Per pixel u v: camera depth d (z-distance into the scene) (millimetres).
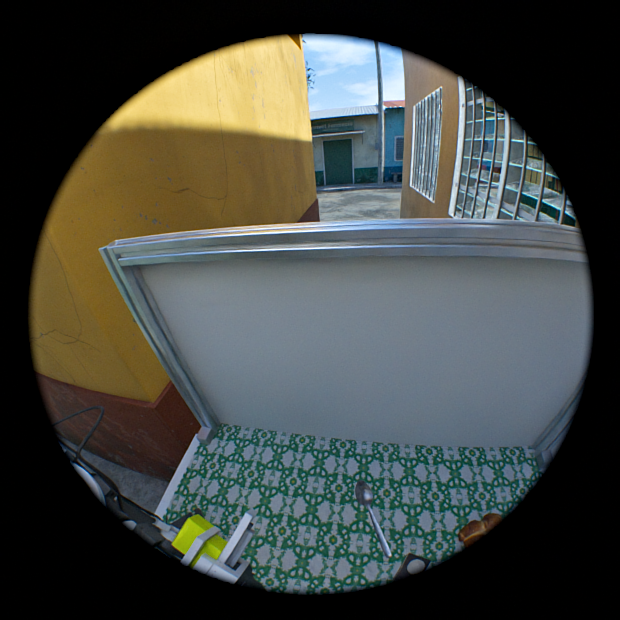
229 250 374
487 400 517
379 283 403
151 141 710
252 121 1443
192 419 947
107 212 593
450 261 360
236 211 1319
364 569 437
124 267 437
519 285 358
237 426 773
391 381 531
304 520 539
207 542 153
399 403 570
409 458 638
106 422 957
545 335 398
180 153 855
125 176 635
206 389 683
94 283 572
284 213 2179
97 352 669
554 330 388
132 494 1269
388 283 400
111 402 811
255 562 464
